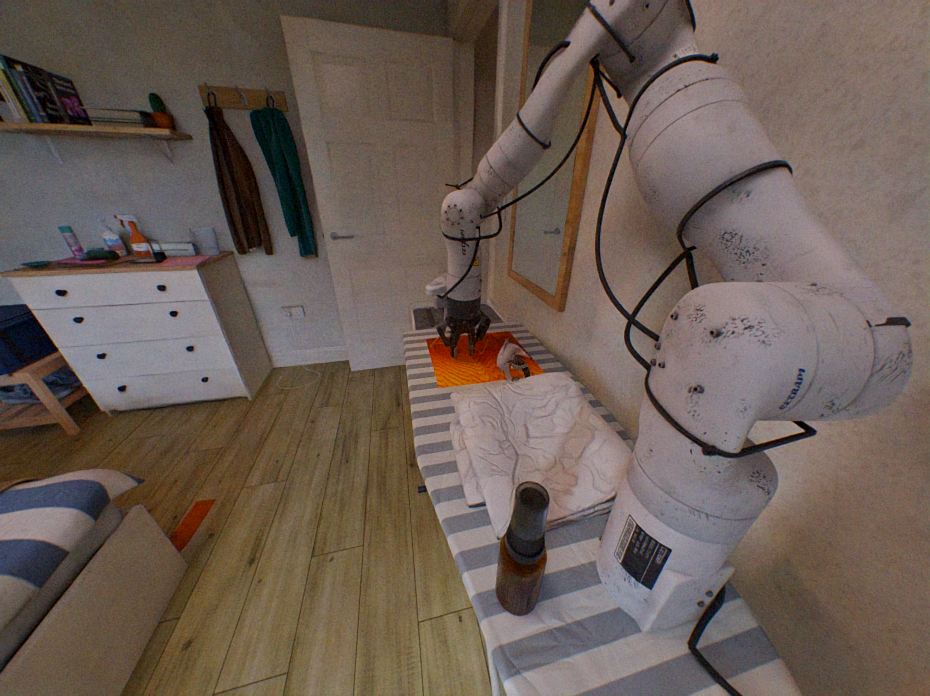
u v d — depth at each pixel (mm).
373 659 915
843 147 291
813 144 311
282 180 1780
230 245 1972
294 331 2318
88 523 801
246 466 1544
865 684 313
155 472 1506
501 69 1031
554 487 418
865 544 303
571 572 339
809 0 303
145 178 1731
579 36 358
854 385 163
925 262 252
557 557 353
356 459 1590
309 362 2442
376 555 1175
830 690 341
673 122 253
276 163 1747
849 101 284
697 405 197
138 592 928
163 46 1524
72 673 738
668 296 495
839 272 187
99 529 859
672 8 326
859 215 285
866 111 275
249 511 1329
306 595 1057
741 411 174
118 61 1512
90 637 785
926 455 261
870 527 298
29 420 1647
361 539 1228
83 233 1777
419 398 619
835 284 184
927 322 254
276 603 1036
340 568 1133
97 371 1715
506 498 381
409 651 932
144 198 1769
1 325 1527
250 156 1793
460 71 1715
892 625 290
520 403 517
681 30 341
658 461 237
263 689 858
